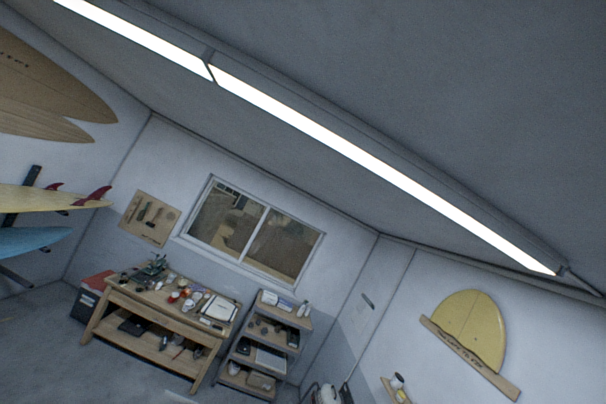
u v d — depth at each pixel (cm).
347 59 27.9
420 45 20.9
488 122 25.3
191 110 111.0
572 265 49.6
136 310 146.9
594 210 27.8
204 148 204.4
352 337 176.2
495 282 92.6
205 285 202.1
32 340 122.9
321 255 218.3
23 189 111.3
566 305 64.0
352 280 222.4
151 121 197.9
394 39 21.7
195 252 201.5
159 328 179.7
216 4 28.9
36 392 100.5
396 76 26.5
